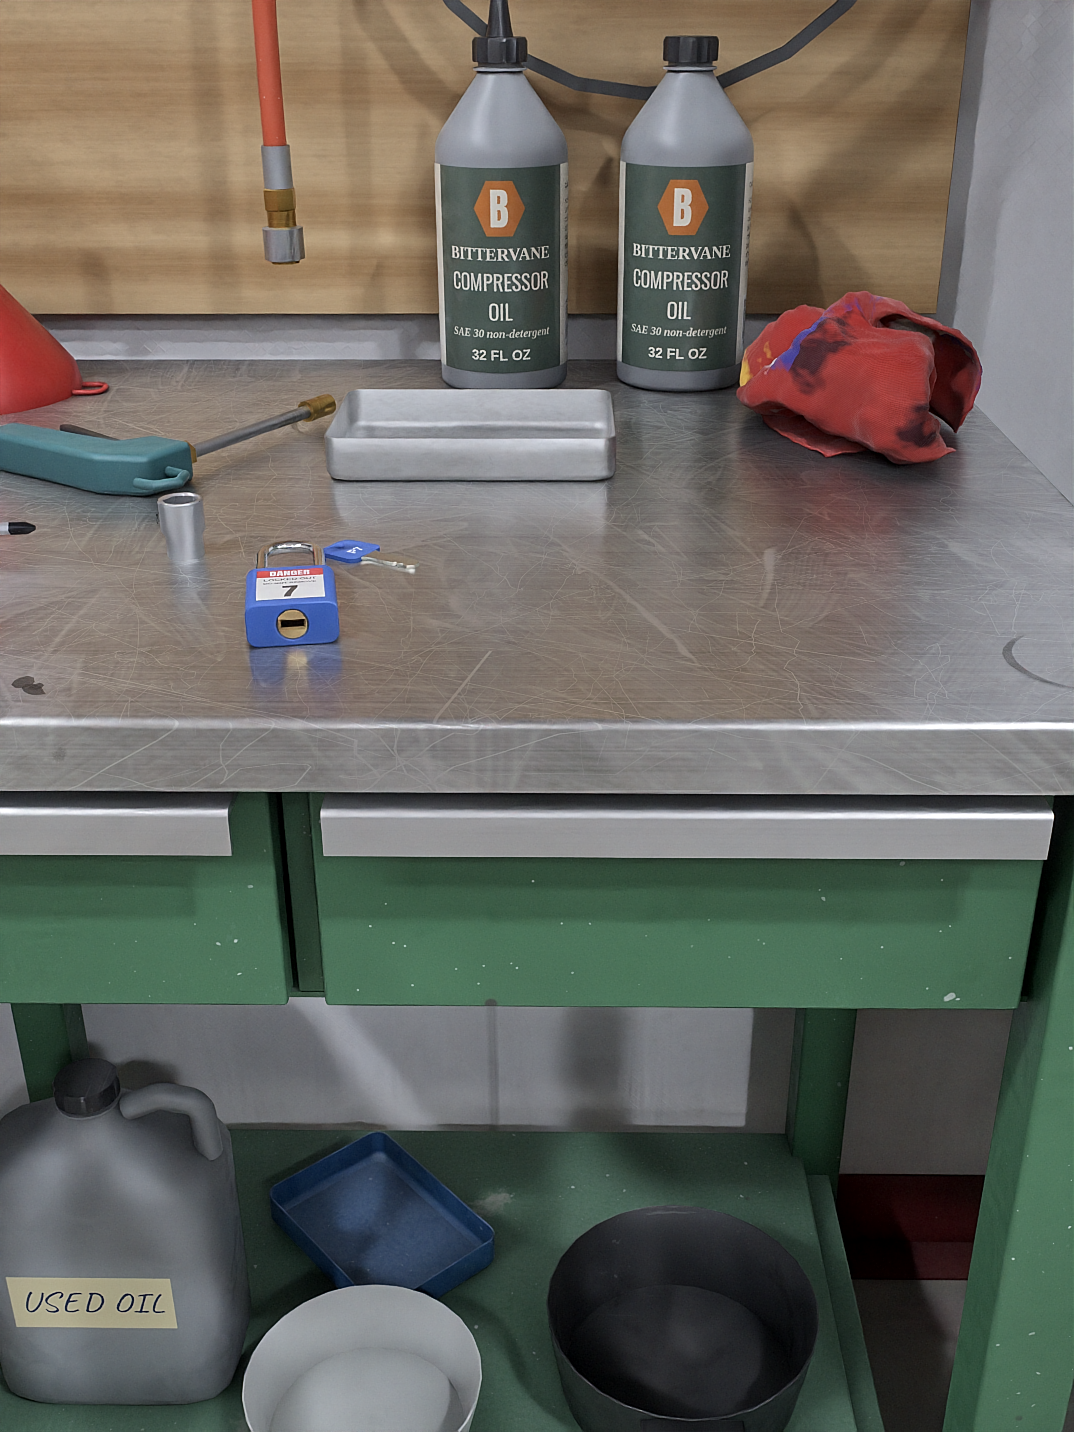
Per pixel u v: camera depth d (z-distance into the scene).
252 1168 1.334
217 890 0.627
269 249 0.991
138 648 0.618
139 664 0.604
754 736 0.558
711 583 0.683
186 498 0.715
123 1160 1.029
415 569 0.701
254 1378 1.081
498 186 0.934
